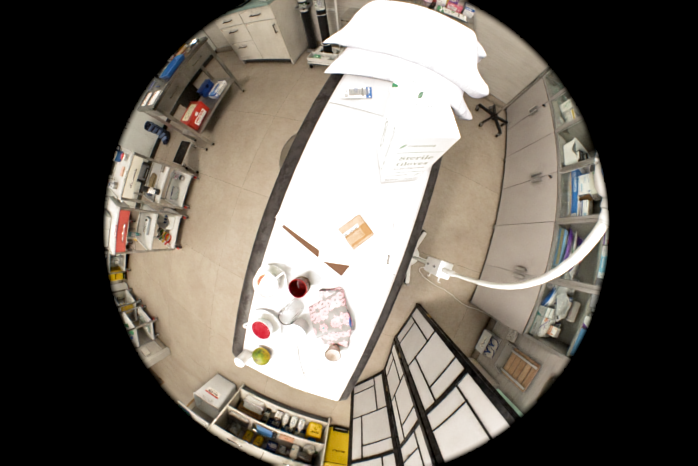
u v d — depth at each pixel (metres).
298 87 1.505
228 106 1.515
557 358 0.544
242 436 0.905
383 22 0.373
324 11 0.866
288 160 0.593
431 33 0.361
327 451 0.967
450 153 1.456
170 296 1.441
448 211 1.436
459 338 1.388
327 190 0.578
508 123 1.380
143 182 1.489
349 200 0.577
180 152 1.256
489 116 1.469
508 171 1.325
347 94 0.580
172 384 1.383
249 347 0.561
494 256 1.265
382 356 1.394
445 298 1.408
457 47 0.372
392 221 0.572
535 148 0.979
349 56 0.526
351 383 0.559
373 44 0.446
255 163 1.477
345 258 0.568
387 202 0.575
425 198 0.582
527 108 1.060
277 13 0.841
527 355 0.797
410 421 0.627
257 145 1.485
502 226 1.269
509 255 1.094
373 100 0.591
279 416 1.186
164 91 0.671
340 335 0.526
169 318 1.430
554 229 0.729
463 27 0.373
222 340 1.416
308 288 0.523
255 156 1.480
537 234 0.868
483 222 1.428
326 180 0.580
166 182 1.496
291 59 1.444
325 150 0.585
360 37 0.434
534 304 0.722
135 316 1.283
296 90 1.504
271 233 0.576
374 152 0.582
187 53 0.665
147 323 1.220
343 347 0.558
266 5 0.696
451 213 1.435
